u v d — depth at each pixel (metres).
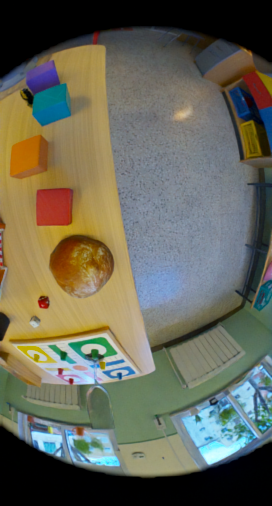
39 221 0.151
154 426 0.526
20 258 0.173
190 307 1.419
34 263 0.185
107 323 0.272
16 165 0.102
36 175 0.142
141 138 0.724
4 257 0.160
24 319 0.208
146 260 1.050
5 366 0.188
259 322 1.431
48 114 0.089
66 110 0.100
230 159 0.946
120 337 0.300
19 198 0.143
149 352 0.364
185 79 0.519
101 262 0.173
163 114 0.676
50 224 0.158
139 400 0.845
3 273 0.151
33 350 0.230
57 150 0.139
